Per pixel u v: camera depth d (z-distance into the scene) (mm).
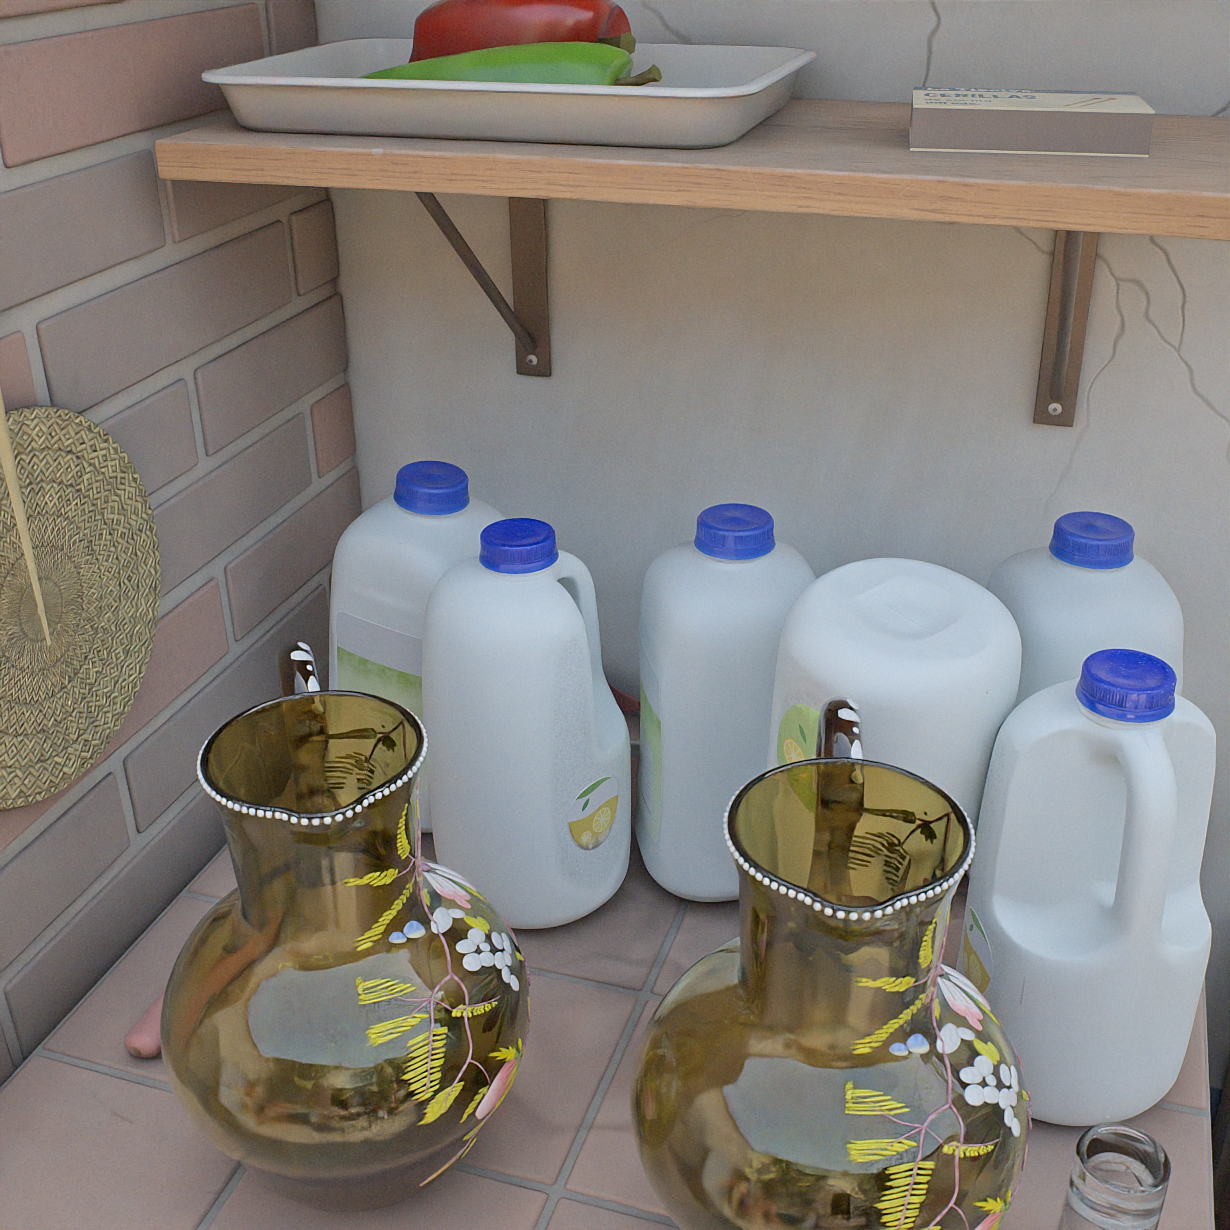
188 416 835
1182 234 602
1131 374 851
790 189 645
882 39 811
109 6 723
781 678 712
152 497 818
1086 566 773
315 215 940
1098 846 663
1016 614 781
